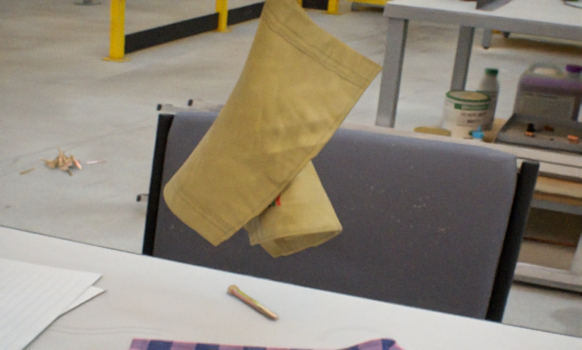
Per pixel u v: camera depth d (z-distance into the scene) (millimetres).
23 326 806
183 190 771
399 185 1161
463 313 1178
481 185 1137
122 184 2991
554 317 2264
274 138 720
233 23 5656
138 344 795
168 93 4100
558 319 2255
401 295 1192
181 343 802
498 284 1174
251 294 902
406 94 4306
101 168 3125
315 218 731
